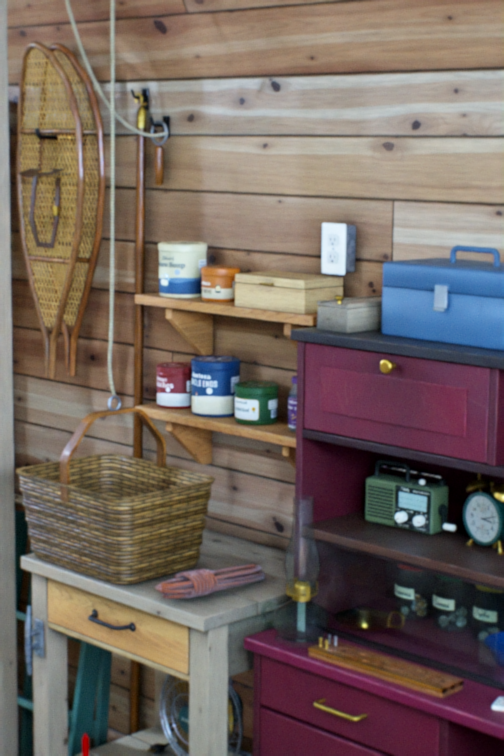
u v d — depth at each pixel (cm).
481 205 306.2
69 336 401.3
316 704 291.8
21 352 426.1
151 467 356.5
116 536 324.5
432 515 303.2
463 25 299.1
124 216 387.5
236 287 338.8
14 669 373.6
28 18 392.8
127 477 362.6
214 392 351.1
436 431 282.5
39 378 421.7
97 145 383.5
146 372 387.6
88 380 405.4
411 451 287.5
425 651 299.2
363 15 315.1
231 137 356.1
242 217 356.4
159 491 327.9
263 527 362.3
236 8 339.0
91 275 391.3
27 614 348.8
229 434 367.5
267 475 359.4
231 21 342.7
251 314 334.2
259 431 336.4
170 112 370.7
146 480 357.7
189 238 370.6
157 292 381.4
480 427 275.3
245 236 356.4
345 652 292.9
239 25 341.7
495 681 281.7
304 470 310.0
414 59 313.0
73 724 392.2
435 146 313.0
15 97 415.6
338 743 293.3
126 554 325.8
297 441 309.2
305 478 310.5
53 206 385.1
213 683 312.0
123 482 363.6
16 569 419.4
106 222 393.0
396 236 323.1
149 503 326.4
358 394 295.6
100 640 335.6
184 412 358.5
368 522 314.7
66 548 338.6
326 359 301.2
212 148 361.2
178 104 368.3
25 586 437.1
